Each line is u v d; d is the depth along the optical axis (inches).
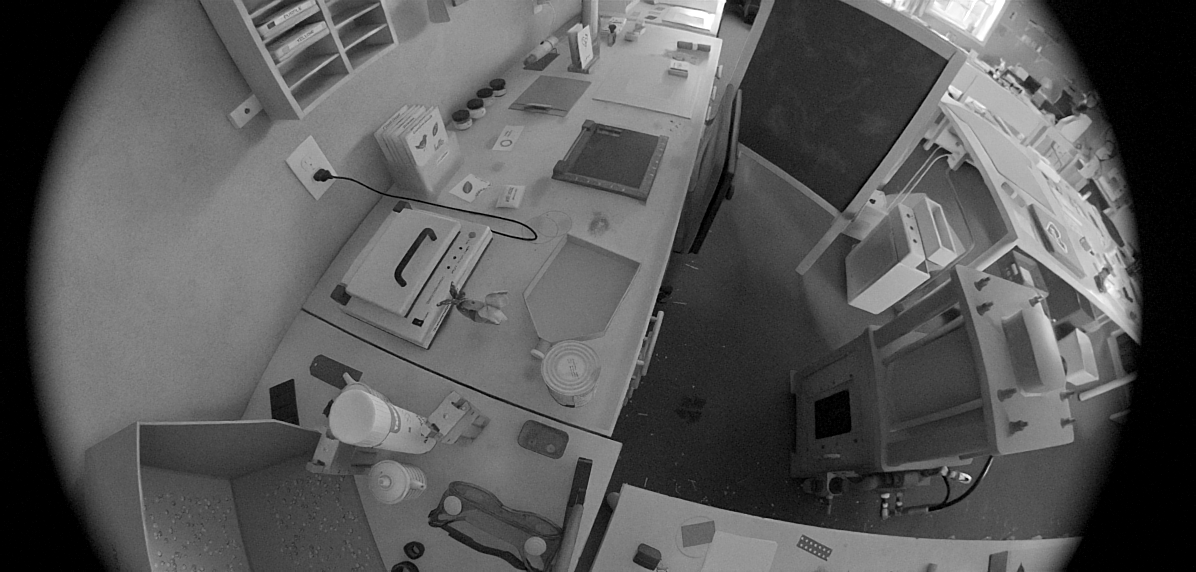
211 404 16.66
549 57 41.54
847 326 55.22
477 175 30.16
